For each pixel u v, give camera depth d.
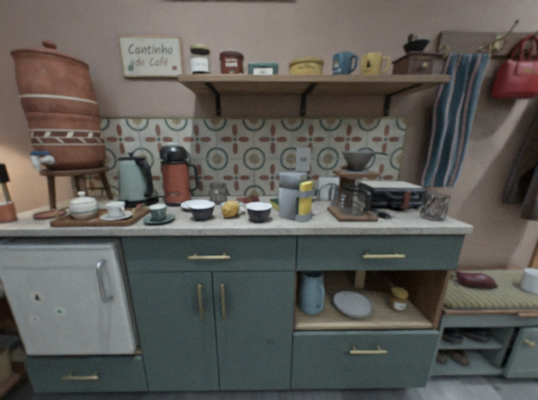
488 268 1.329
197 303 0.866
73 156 0.912
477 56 0.996
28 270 0.806
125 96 1.091
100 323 0.871
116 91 1.085
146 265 0.819
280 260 0.821
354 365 0.959
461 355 1.147
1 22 1.005
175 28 1.019
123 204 0.836
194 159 1.166
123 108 1.105
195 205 0.869
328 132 1.138
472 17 1.022
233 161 1.171
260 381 0.976
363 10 1.010
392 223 0.806
